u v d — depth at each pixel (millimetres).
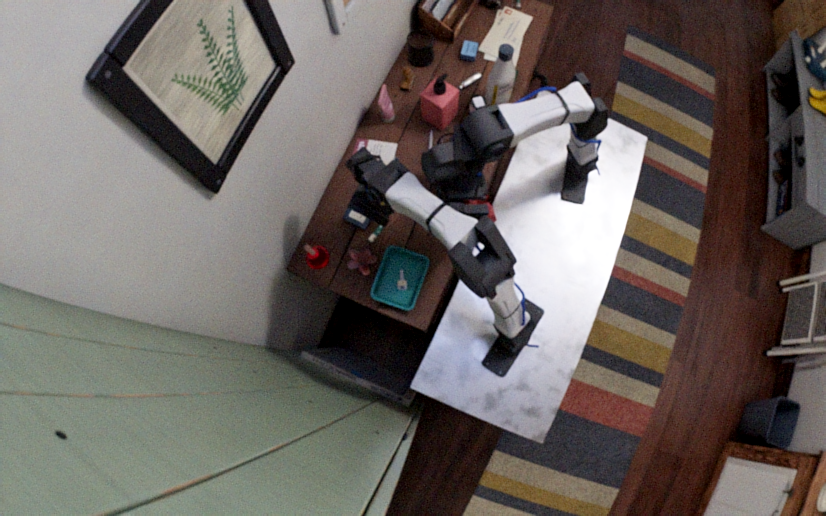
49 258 435
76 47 364
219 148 717
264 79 758
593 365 1867
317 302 1608
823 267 1623
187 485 253
